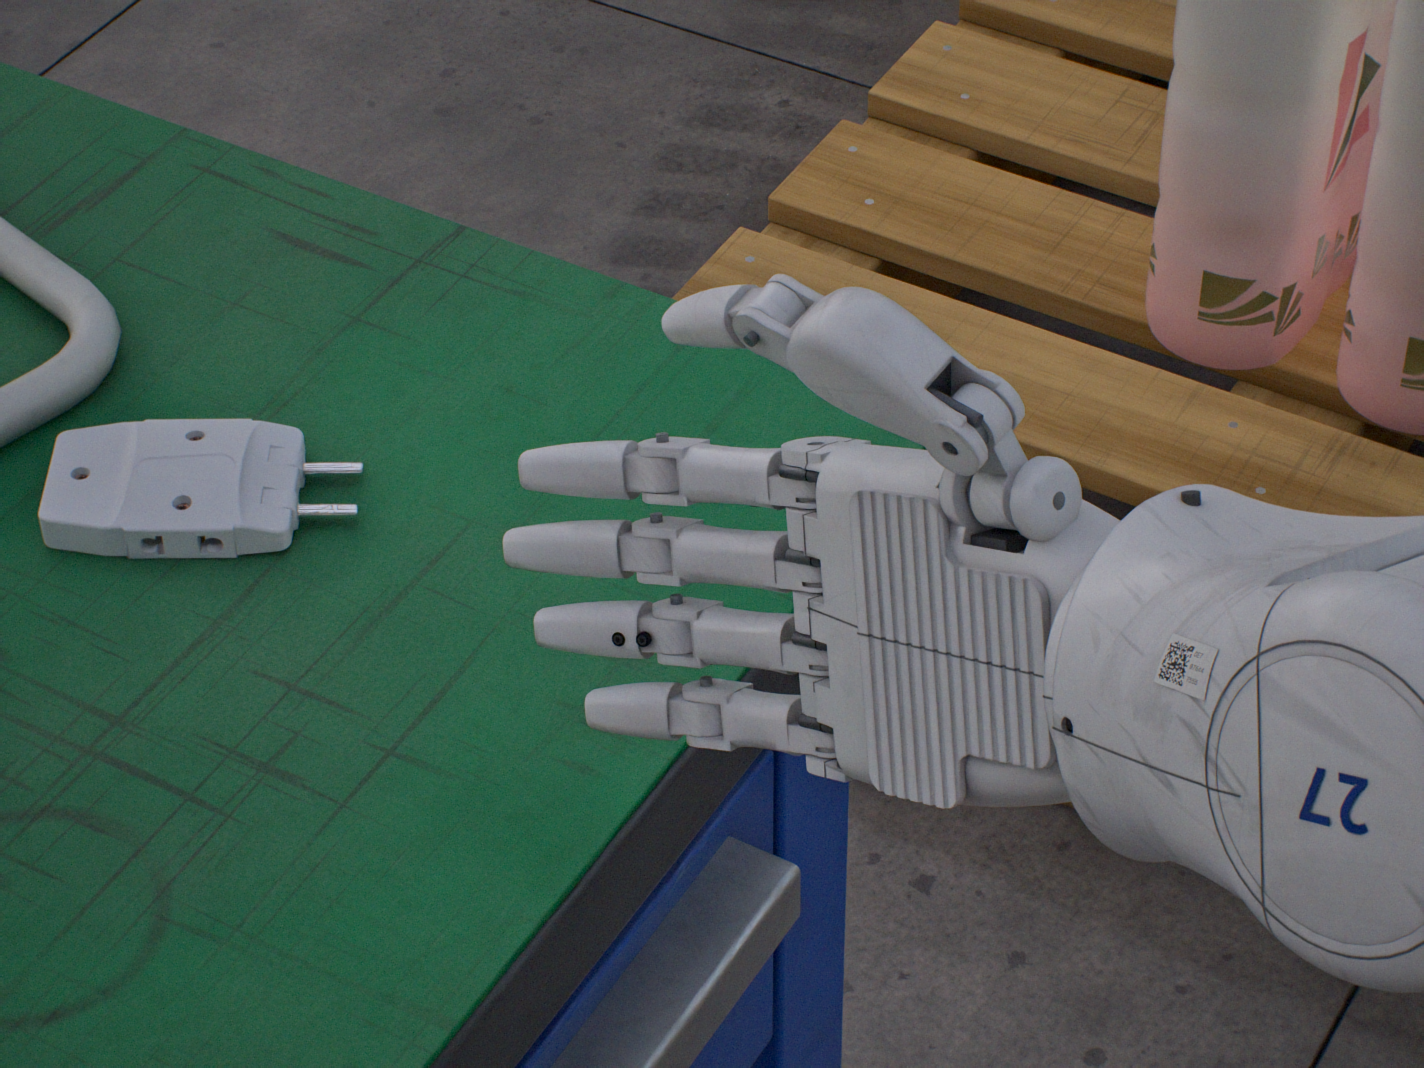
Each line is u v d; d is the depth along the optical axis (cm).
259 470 91.8
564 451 74.3
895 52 253.5
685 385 96.4
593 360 97.4
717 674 86.9
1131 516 62.1
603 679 86.8
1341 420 199.5
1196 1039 177.6
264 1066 76.8
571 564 74.9
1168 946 182.8
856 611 68.9
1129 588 60.4
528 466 74.7
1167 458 193.5
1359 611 54.3
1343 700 54.5
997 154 221.2
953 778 67.2
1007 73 225.5
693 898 94.7
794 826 102.5
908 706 67.8
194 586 89.8
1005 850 188.5
